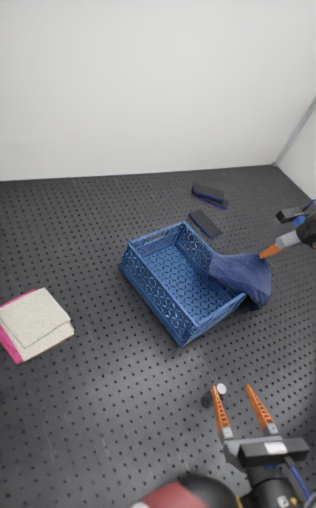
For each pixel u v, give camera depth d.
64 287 0.987
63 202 1.223
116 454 0.745
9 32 0.879
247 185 1.699
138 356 0.912
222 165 1.726
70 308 0.947
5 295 0.917
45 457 0.702
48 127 1.131
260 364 1.012
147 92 1.205
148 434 0.792
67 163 1.274
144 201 1.369
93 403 0.801
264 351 1.048
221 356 0.990
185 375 0.917
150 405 0.837
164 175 1.539
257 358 1.023
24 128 1.096
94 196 1.296
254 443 0.583
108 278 1.055
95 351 0.886
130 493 0.704
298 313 1.202
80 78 1.058
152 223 1.293
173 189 1.487
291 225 1.571
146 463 0.750
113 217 1.249
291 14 1.238
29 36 0.907
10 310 0.864
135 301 1.027
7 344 0.827
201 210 1.425
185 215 1.388
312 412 0.957
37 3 0.861
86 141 1.240
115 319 0.966
